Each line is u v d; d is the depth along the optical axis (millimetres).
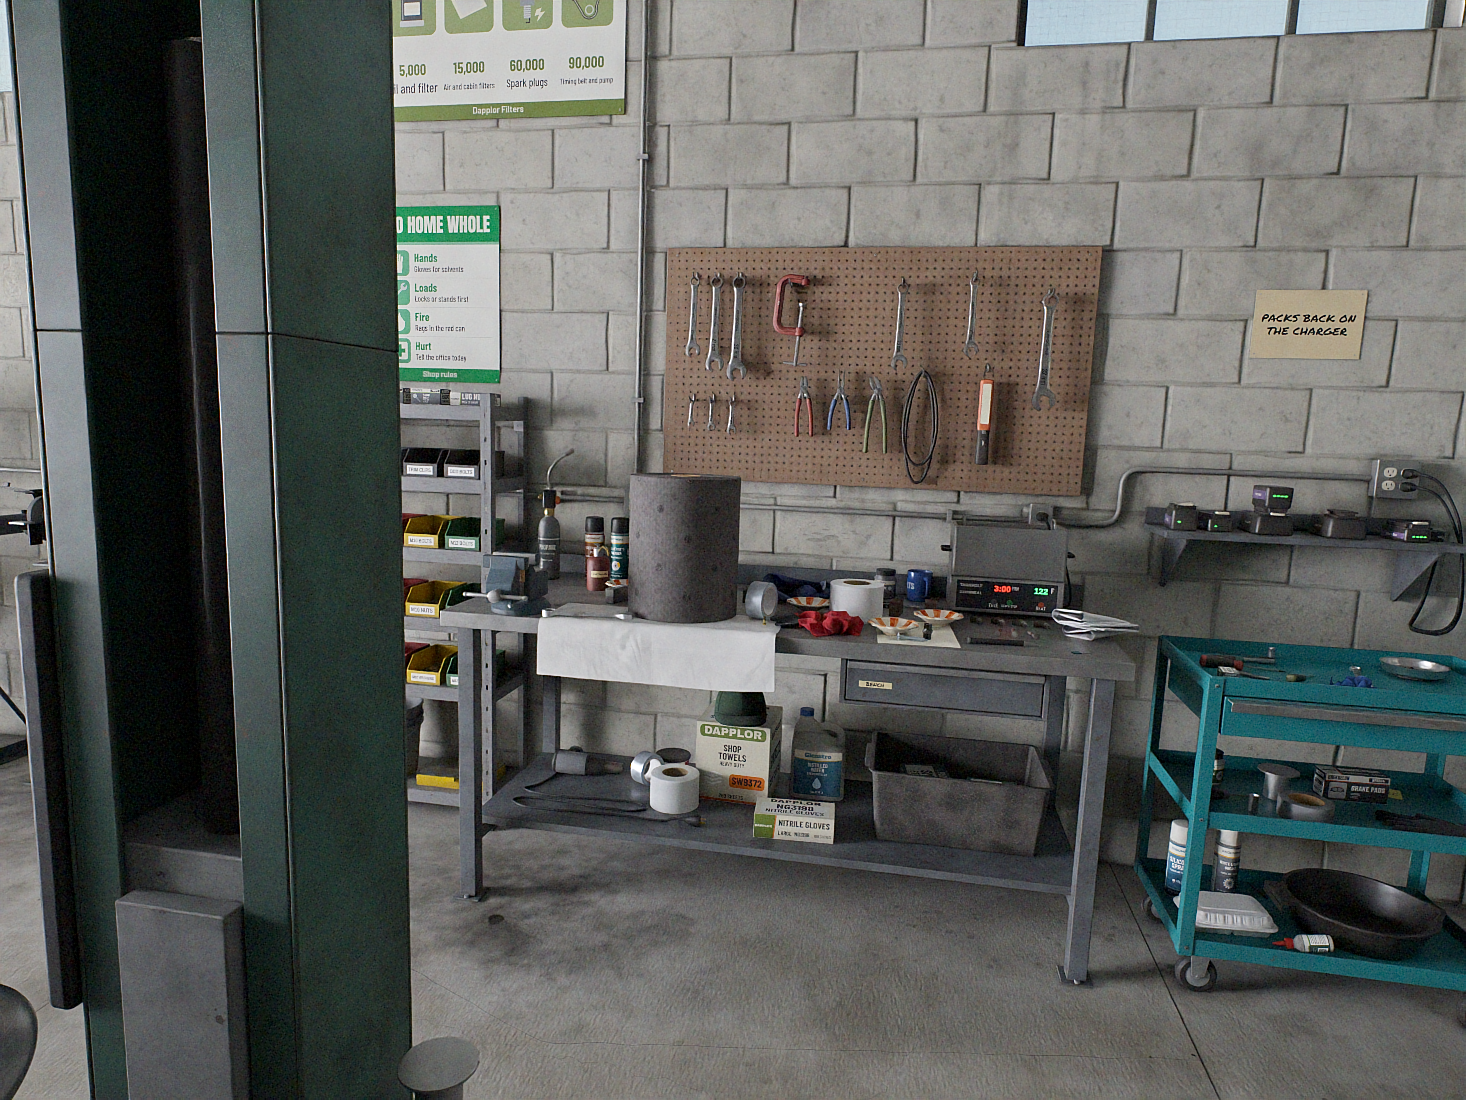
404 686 1148
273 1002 984
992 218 2885
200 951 972
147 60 1039
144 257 1051
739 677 2408
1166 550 2891
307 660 954
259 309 874
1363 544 2572
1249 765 2672
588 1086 1983
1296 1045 2194
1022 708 2337
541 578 2667
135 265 1040
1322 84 2661
